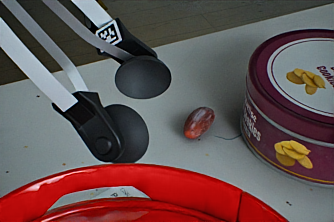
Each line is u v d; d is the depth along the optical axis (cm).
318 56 87.3
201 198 41.0
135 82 57.0
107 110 49.3
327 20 108.5
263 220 39.2
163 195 41.7
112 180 41.0
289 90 82.0
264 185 81.9
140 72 56.8
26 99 90.8
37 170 81.6
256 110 83.0
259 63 85.5
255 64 85.4
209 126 87.1
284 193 81.1
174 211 41.7
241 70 97.9
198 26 245.1
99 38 53.4
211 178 40.1
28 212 39.8
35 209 40.1
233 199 40.0
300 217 78.6
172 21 246.5
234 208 40.3
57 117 88.6
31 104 90.1
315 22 107.9
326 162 80.2
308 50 88.1
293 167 82.0
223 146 86.4
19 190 38.6
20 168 81.7
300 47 88.5
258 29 105.6
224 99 93.0
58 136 86.0
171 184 41.1
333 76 84.4
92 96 47.7
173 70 97.0
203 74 96.8
